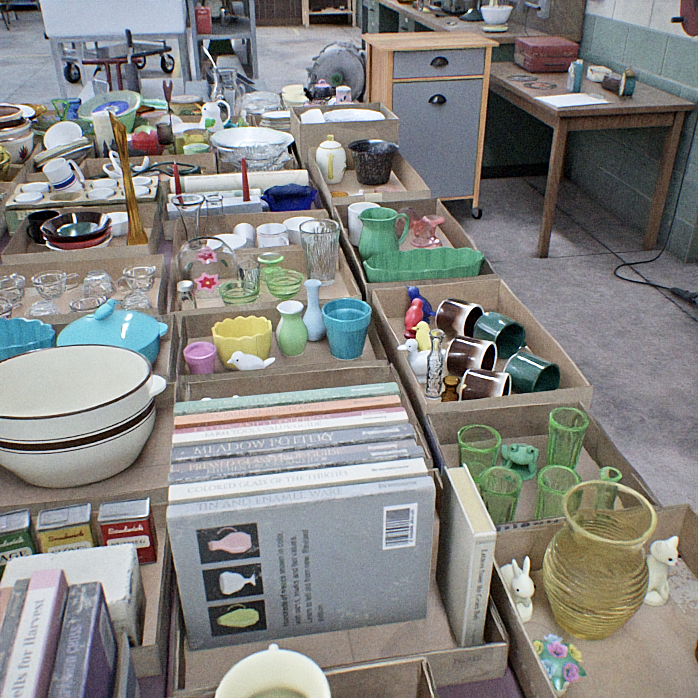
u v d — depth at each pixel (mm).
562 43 4153
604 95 3653
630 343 3041
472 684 828
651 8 3805
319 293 1678
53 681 620
